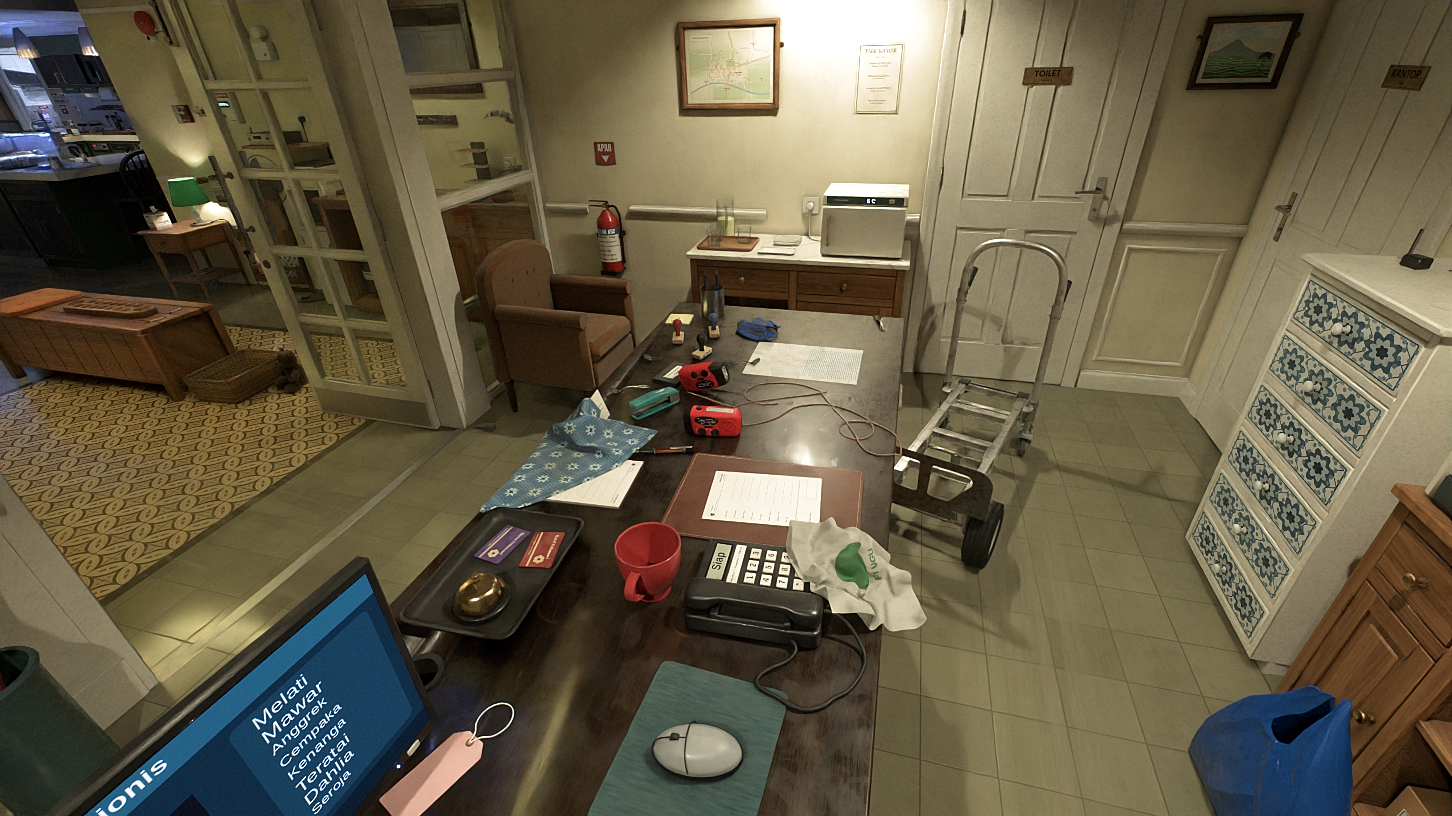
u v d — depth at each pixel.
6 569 1.570
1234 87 2.639
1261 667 1.882
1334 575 1.662
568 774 0.724
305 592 2.269
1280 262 2.593
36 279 5.816
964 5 2.754
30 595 1.621
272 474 2.931
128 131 8.488
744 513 1.120
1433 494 1.327
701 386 1.505
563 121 3.501
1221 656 1.931
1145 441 2.976
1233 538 2.014
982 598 2.159
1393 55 2.095
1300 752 1.304
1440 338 1.339
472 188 3.183
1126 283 3.144
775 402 1.478
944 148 3.052
